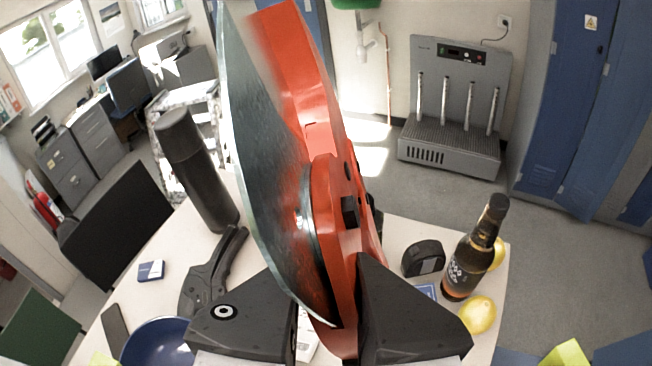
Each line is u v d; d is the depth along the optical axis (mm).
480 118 1562
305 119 125
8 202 778
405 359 55
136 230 711
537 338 806
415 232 510
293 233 72
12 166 1073
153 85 2344
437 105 1660
